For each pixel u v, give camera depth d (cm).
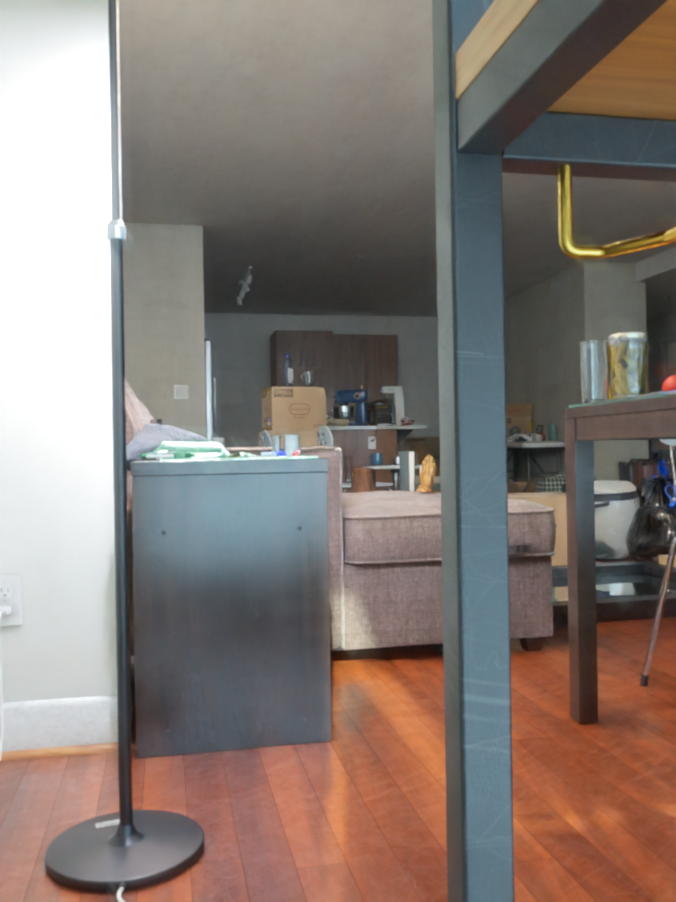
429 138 511.5
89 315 189.7
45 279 187.8
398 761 178.5
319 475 191.3
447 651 29.1
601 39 20.3
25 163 187.1
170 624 184.4
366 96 449.6
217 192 609.4
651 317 1100.5
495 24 24.6
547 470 942.9
